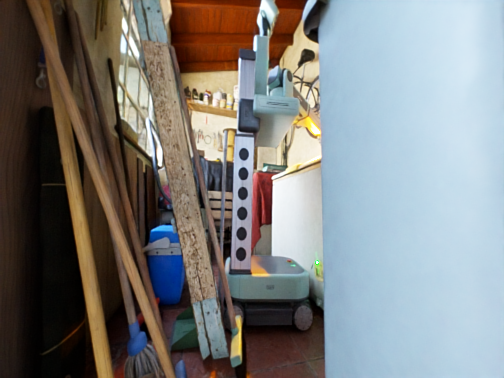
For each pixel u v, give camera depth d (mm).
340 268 280
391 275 211
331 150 304
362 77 249
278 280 1070
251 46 3549
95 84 750
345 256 271
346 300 268
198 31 2990
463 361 160
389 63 218
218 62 3711
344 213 274
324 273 320
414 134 194
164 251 1293
